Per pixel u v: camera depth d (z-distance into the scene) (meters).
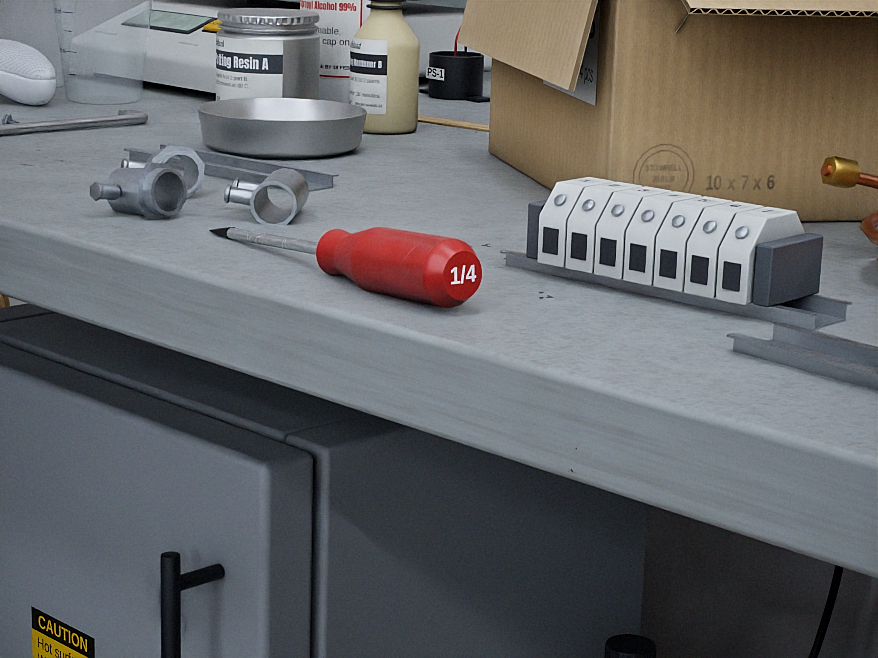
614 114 1.008
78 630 1.294
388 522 1.204
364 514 1.187
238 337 0.865
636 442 0.707
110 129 1.309
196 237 0.959
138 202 0.991
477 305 0.833
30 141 1.246
